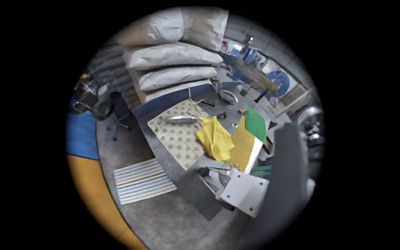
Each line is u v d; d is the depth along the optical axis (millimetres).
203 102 397
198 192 219
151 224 575
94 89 1035
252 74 999
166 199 779
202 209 194
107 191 541
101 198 412
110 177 681
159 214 666
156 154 244
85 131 579
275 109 3142
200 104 392
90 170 464
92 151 608
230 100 465
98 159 664
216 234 636
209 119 350
